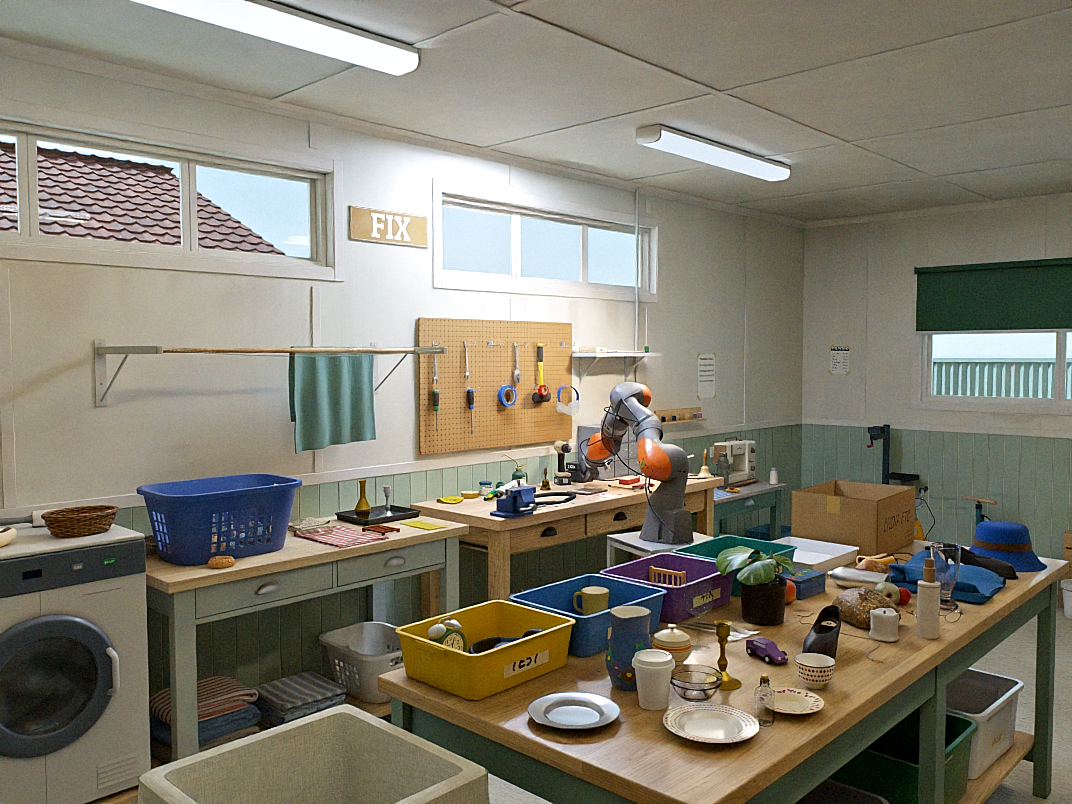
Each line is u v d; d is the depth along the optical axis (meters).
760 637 2.345
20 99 2.961
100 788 2.663
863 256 6.693
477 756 1.922
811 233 6.979
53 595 2.549
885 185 5.462
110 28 2.803
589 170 4.993
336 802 1.978
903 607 2.618
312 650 3.853
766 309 6.628
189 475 3.429
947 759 2.656
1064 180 5.318
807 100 3.621
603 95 3.544
